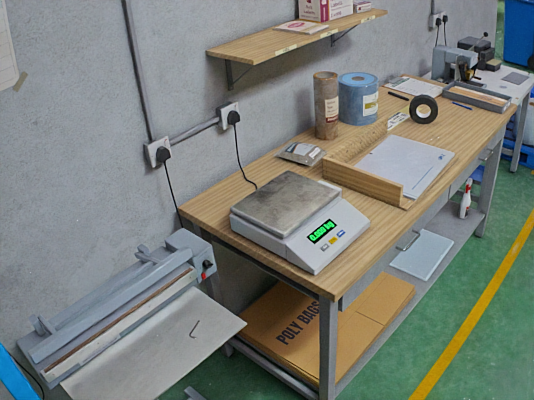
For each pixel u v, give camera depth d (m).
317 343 2.012
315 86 1.988
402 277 2.359
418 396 1.984
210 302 1.492
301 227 1.495
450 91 2.380
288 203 1.555
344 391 2.055
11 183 1.268
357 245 1.517
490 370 2.037
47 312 1.508
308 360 1.941
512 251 2.694
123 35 1.381
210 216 1.707
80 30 1.265
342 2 1.884
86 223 1.523
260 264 1.725
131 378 1.261
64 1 1.189
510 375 1.991
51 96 1.275
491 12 3.735
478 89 2.423
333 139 2.111
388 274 2.320
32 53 1.179
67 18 1.218
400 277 2.360
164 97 1.588
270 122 2.049
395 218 1.615
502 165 3.493
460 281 2.545
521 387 1.921
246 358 2.256
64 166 1.390
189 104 1.682
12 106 1.191
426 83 2.588
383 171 1.825
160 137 1.615
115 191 1.571
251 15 1.744
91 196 1.504
